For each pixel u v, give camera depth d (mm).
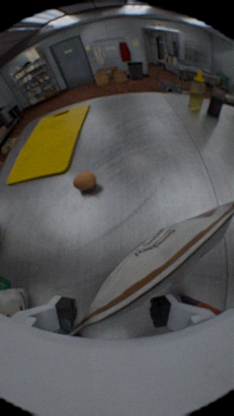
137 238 258
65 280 255
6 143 2276
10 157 499
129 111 419
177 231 86
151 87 2254
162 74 2820
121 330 198
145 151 329
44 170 366
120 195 297
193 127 336
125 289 68
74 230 291
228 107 368
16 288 267
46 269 272
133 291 64
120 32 1056
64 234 292
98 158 351
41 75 2355
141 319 200
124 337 190
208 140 306
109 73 2537
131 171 314
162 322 60
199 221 81
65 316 62
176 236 81
